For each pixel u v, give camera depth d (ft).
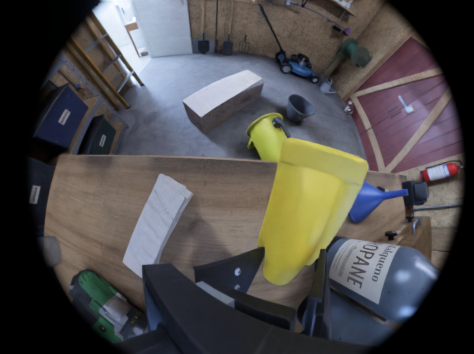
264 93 4.880
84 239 0.339
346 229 0.653
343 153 0.226
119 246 0.409
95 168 0.485
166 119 3.825
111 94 3.041
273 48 5.562
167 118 3.842
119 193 0.494
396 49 1.805
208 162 0.635
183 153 3.597
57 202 0.316
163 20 2.898
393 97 2.887
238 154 3.867
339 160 0.228
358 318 0.193
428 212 1.502
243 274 0.255
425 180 1.643
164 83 4.329
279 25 4.007
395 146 3.250
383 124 3.778
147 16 2.415
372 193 0.565
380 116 3.873
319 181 0.243
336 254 0.463
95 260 0.326
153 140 3.538
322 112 5.277
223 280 0.202
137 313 0.259
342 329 0.188
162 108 3.931
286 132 2.554
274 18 3.639
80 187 0.419
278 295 0.479
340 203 0.231
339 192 0.227
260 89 4.138
